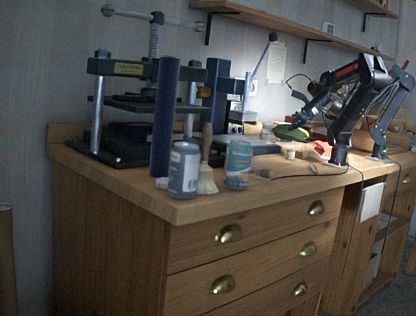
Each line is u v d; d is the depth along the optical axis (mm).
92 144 1214
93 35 1382
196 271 1013
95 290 1197
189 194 920
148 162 1178
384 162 1717
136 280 1033
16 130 1265
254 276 1200
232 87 1566
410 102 3152
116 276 1102
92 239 1182
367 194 1638
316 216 1384
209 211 936
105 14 1142
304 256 1391
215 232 1030
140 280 1020
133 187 979
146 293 1006
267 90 2105
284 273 1321
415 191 2311
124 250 1062
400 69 1626
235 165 1031
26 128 1288
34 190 1353
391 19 3039
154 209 925
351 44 2203
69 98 1375
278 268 1286
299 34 2078
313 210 1328
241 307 1192
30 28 1218
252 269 1183
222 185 1079
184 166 902
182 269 976
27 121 1285
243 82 1585
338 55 2537
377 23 2865
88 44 1377
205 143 984
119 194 1024
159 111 1045
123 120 1549
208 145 987
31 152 1318
